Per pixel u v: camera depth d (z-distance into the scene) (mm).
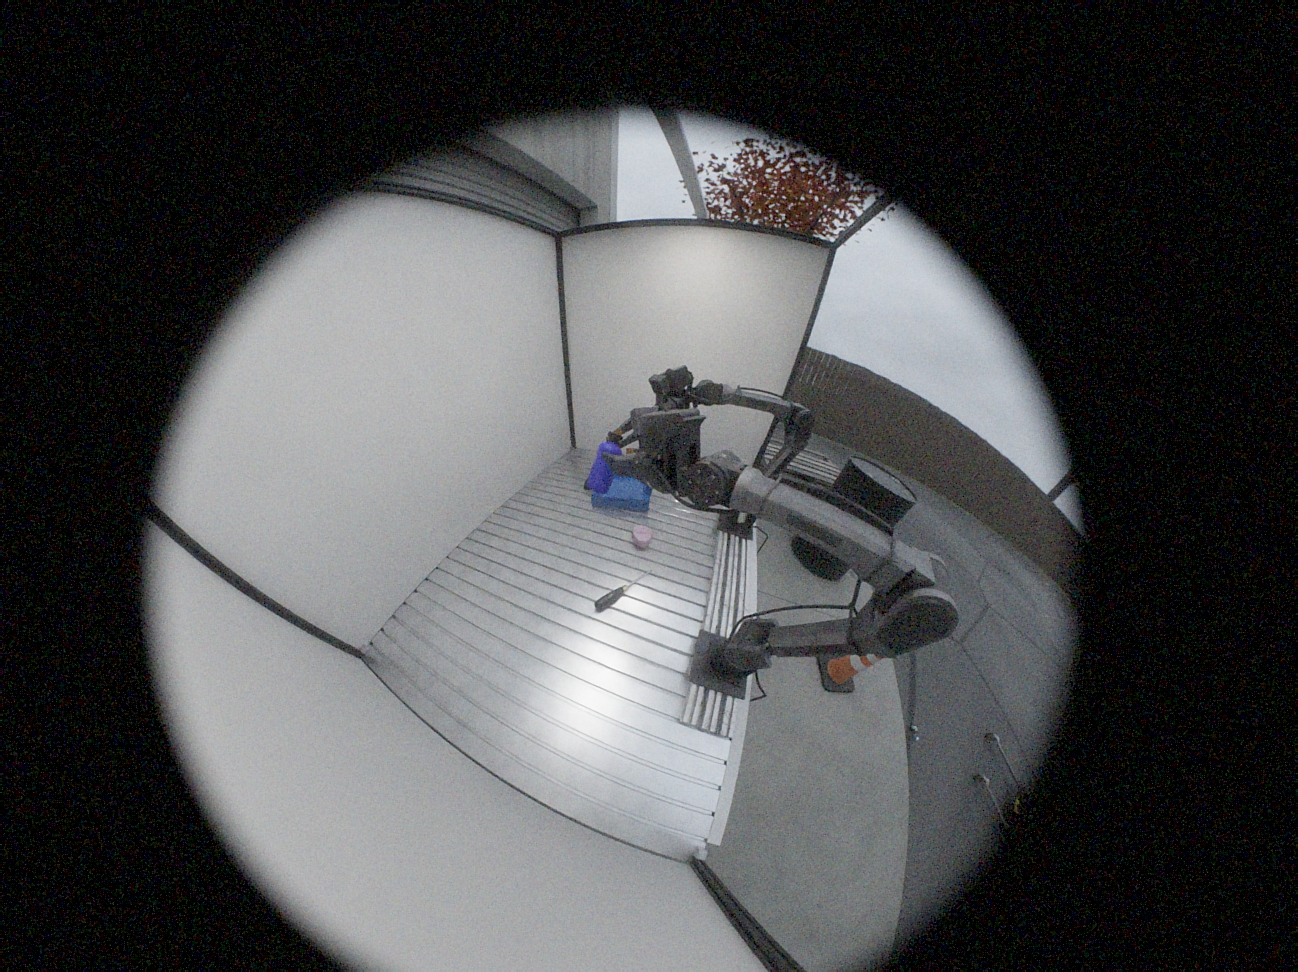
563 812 351
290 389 200
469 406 606
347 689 302
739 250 398
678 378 483
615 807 361
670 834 328
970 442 2369
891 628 165
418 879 92
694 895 197
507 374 675
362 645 506
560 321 754
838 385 3402
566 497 950
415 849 119
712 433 939
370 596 511
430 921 65
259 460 198
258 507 220
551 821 308
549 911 120
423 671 500
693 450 288
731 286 498
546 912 118
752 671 432
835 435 4161
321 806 90
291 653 236
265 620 229
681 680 516
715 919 148
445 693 474
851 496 1231
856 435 3904
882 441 3655
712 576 680
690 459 295
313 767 116
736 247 394
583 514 880
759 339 596
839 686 1122
